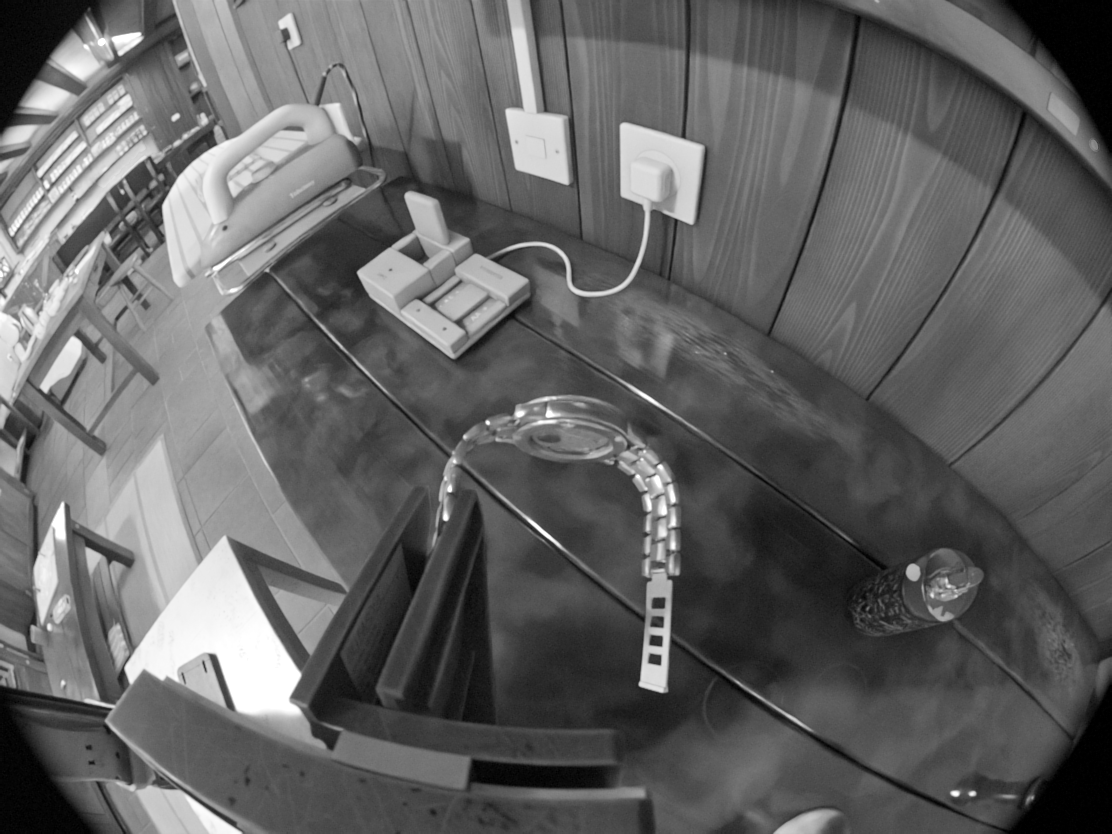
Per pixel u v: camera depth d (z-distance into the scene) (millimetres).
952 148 138
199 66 1123
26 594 758
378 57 437
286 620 353
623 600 286
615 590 289
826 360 361
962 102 107
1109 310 73
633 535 308
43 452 1544
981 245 164
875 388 338
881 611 204
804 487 308
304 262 548
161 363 1661
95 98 1680
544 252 481
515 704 251
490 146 470
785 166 255
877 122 172
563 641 273
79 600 592
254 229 376
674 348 391
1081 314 104
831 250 279
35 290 1851
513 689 257
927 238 201
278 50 555
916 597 178
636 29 236
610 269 455
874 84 151
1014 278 151
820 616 254
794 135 229
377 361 421
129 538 1124
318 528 332
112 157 2714
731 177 299
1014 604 200
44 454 1529
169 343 1739
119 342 1288
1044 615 174
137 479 1275
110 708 109
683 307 417
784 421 341
